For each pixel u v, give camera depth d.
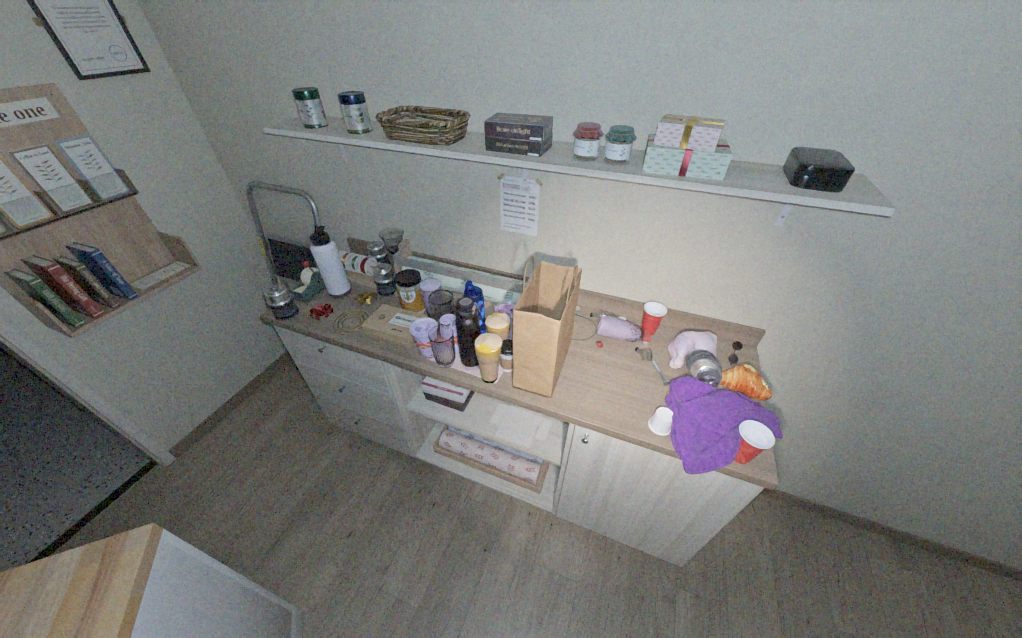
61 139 1.294
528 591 1.493
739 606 1.454
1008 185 0.829
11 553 1.599
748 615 1.433
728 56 0.871
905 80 0.790
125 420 1.678
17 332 1.309
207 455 1.944
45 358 1.390
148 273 1.619
